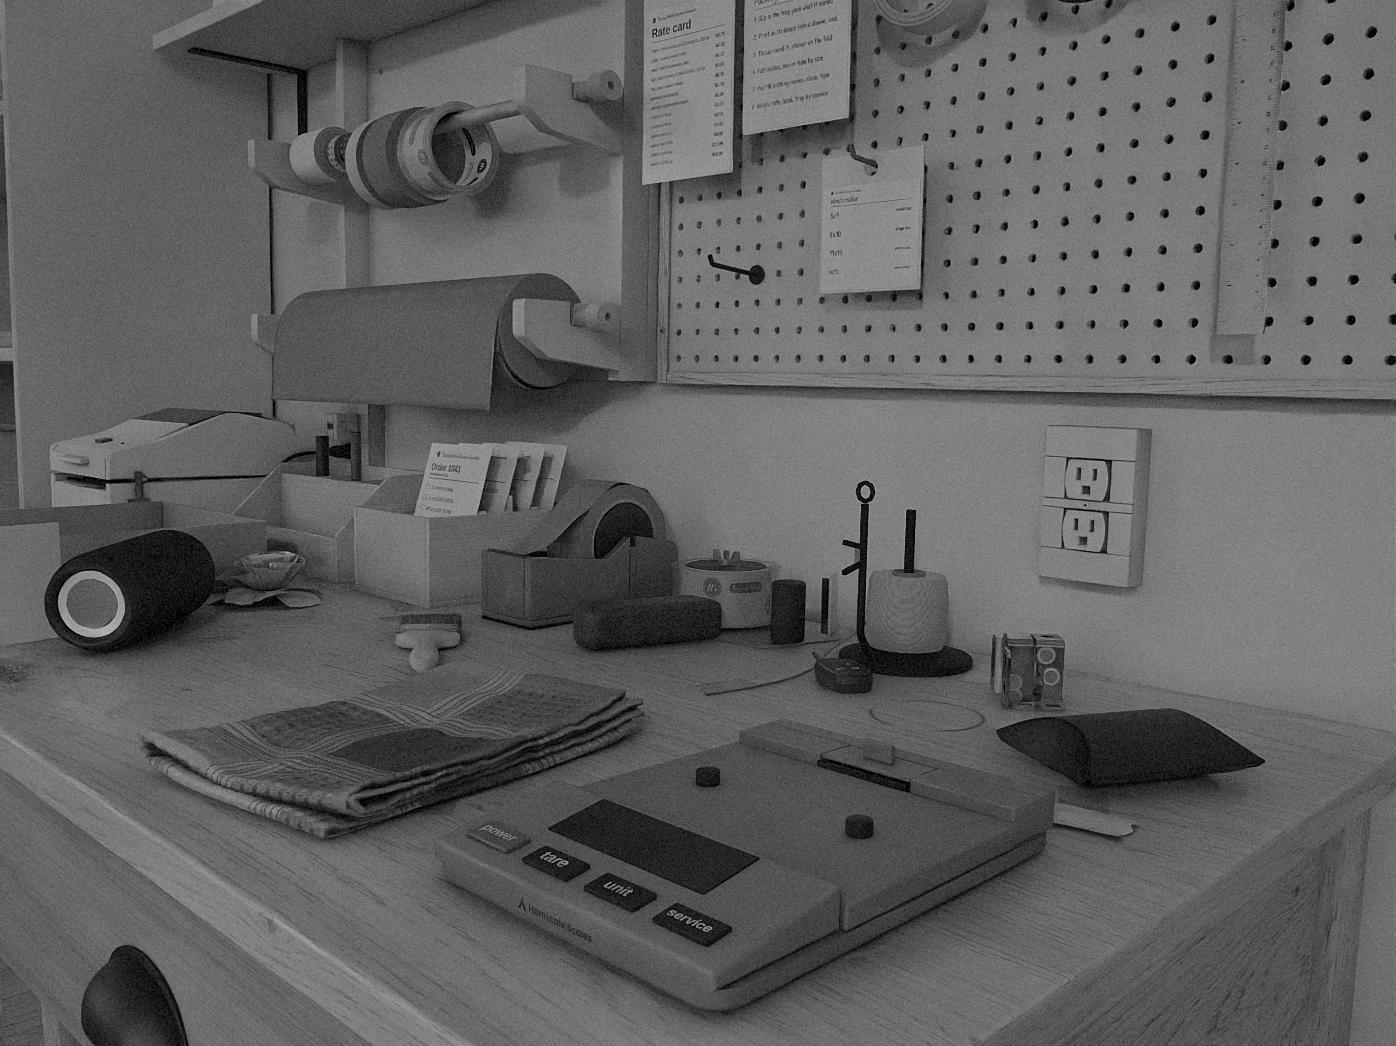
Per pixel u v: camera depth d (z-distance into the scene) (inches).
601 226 50.30
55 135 62.00
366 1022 17.30
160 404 67.15
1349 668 32.00
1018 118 36.56
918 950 18.43
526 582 41.45
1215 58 32.41
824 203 40.05
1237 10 30.13
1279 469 32.89
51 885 28.16
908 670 35.87
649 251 48.52
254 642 38.75
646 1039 15.78
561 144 51.70
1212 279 32.90
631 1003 16.69
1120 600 36.35
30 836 29.01
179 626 40.96
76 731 28.74
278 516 57.88
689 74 43.39
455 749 26.44
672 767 24.00
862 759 24.00
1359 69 29.99
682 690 33.82
